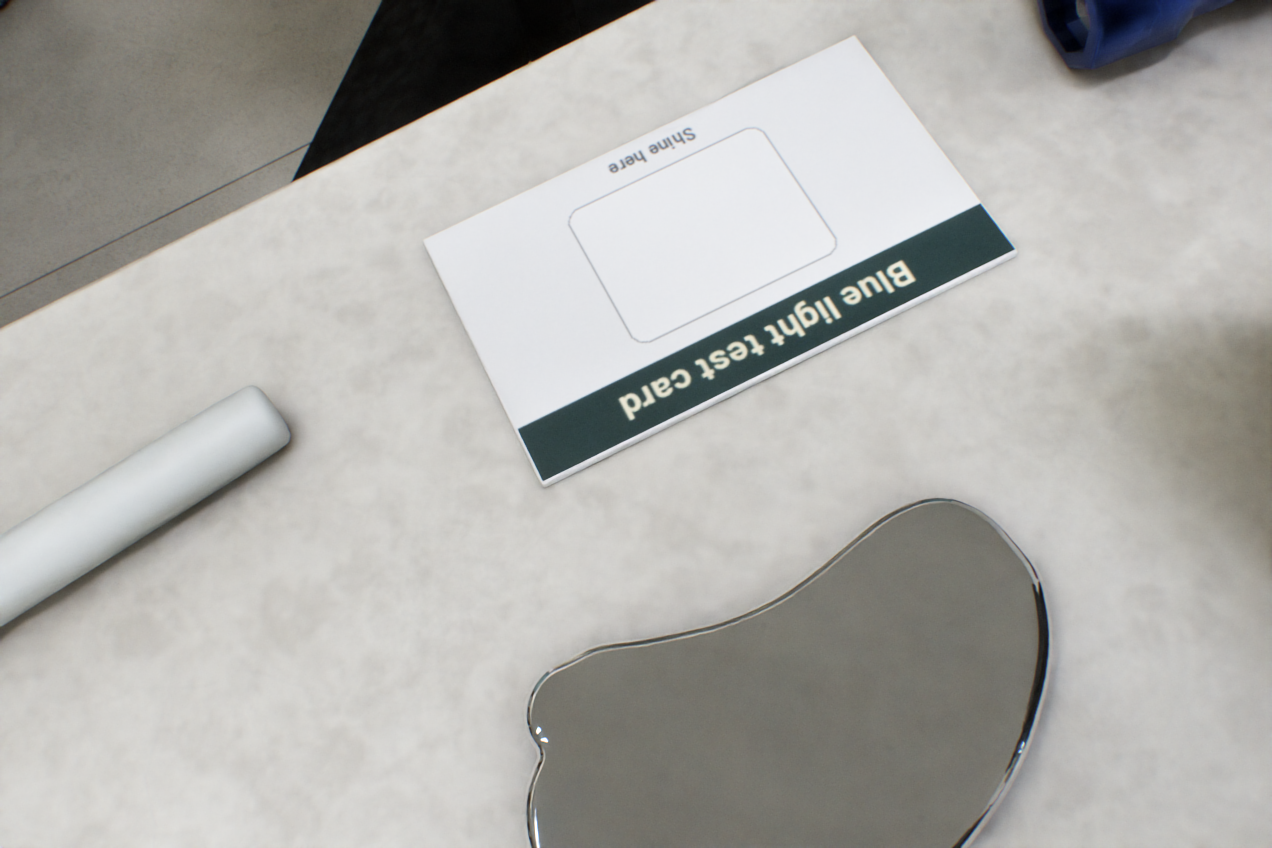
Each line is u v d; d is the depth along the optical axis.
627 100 0.251
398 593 0.215
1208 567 0.198
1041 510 0.205
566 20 1.175
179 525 0.225
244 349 0.239
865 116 0.239
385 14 1.357
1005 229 0.227
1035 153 0.233
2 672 0.218
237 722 0.209
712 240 0.232
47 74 1.526
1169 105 0.233
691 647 0.198
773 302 0.225
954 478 0.210
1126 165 0.229
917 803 0.184
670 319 0.227
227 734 0.208
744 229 0.232
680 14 0.258
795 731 0.191
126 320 0.245
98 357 0.243
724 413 0.220
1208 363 0.212
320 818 0.201
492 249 0.238
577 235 0.237
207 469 0.218
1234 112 0.231
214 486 0.221
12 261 1.417
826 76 0.244
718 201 0.236
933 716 0.189
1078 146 0.232
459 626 0.211
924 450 0.212
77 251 1.410
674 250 0.233
